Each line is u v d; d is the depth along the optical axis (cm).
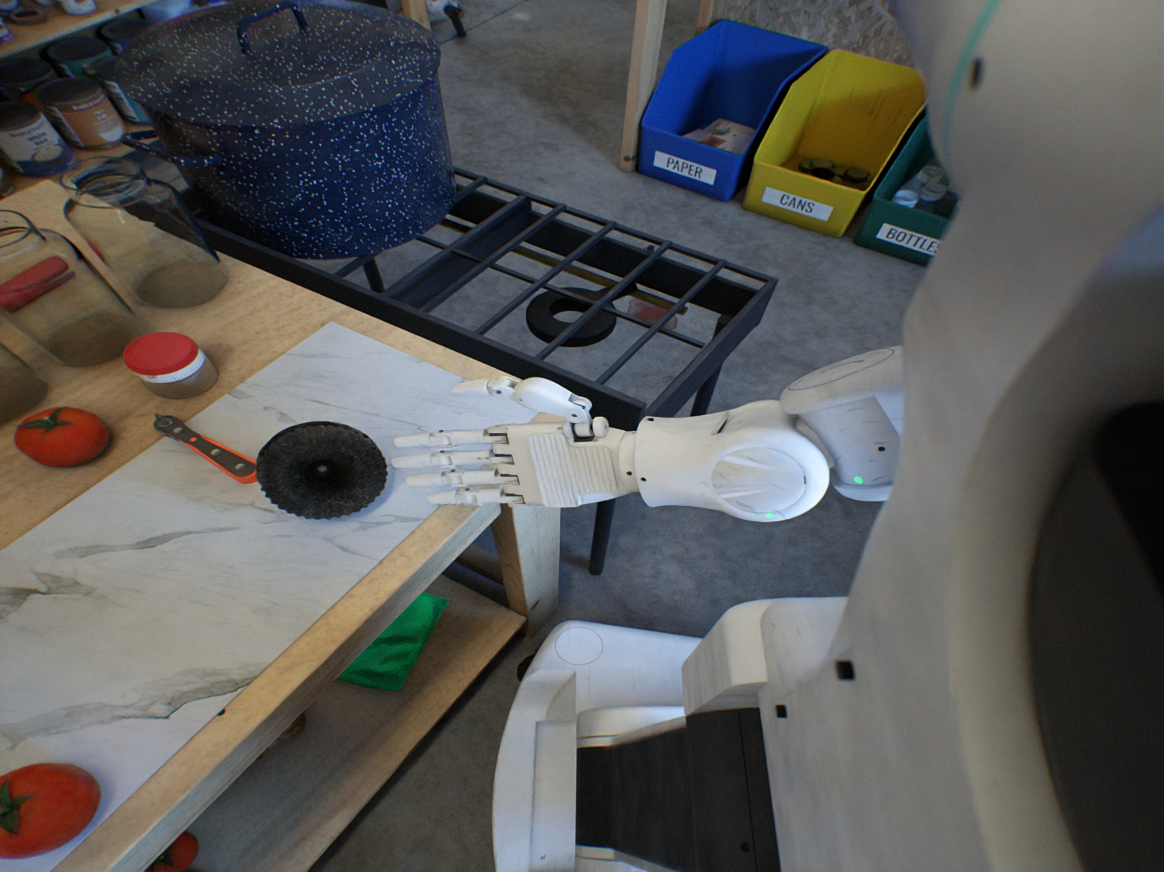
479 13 296.4
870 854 16.6
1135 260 7.2
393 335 77.7
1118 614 8.7
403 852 119.1
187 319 78.1
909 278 208.2
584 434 50.6
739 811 37.8
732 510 45.9
